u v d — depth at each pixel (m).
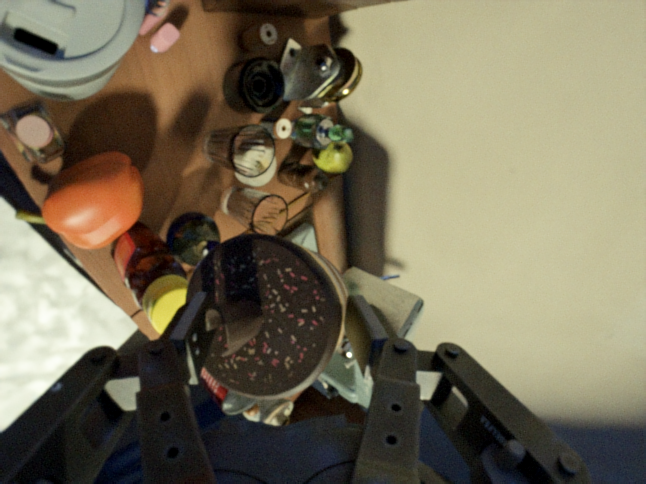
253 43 0.237
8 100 0.101
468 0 0.224
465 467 1.161
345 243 0.618
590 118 0.211
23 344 0.202
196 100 0.234
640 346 0.269
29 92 0.110
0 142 0.105
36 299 0.213
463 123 0.327
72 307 0.257
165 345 0.064
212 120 0.259
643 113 0.166
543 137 0.262
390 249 0.570
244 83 0.232
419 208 0.462
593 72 0.183
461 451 0.057
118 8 0.082
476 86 0.285
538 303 0.386
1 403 0.177
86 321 0.278
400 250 0.552
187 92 0.222
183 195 0.262
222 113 0.266
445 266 0.493
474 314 0.506
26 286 0.201
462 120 0.325
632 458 0.354
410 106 0.364
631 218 0.223
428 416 0.990
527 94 0.248
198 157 0.262
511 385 0.539
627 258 0.245
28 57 0.060
